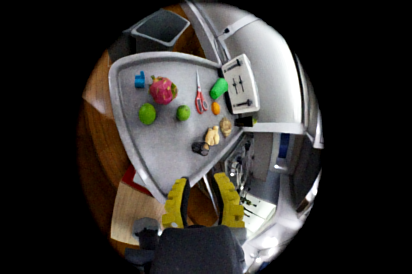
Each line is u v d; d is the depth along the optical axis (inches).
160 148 9.22
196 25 9.70
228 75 13.67
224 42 13.42
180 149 11.13
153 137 8.52
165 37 13.28
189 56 8.87
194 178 11.93
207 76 13.26
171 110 9.67
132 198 7.75
